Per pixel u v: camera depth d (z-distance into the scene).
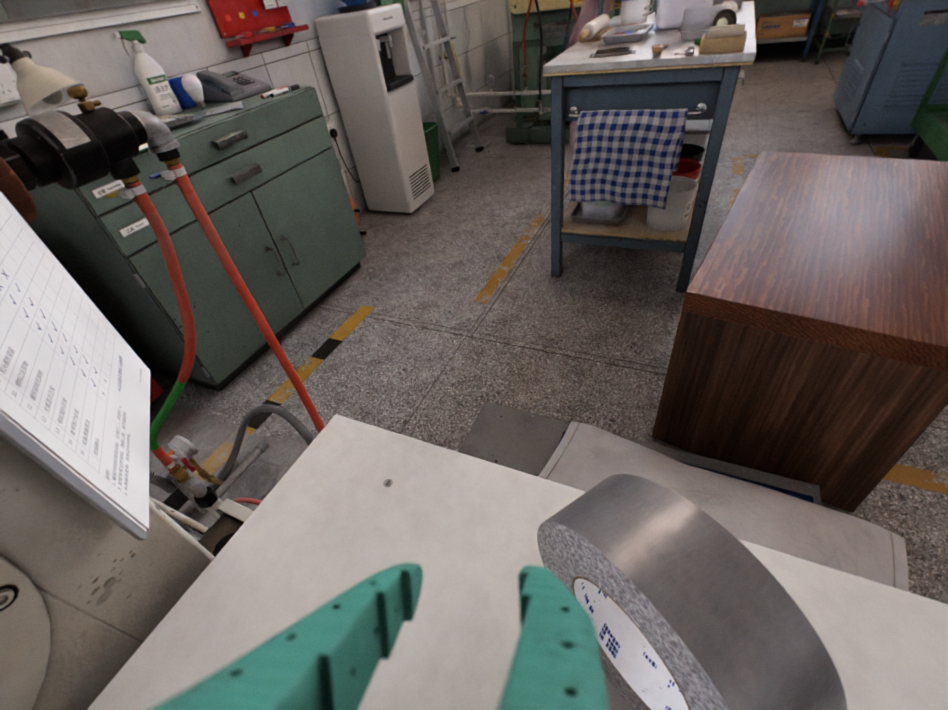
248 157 1.513
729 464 1.056
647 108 1.431
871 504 1.043
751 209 1.157
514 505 0.374
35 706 0.317
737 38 1.210
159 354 1.613
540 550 0.282
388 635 0.089
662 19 1.638
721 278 0.947
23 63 1.098
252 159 1.528
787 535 0.773
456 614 0.316
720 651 0.167
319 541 0.372
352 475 0.418
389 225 2.576
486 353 1.620
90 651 0.345
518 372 1.524
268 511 0.400
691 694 0.182
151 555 0.375
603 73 1.388
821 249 0.981
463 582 0.332
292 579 0.350
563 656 0.066
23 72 1.095
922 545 0.964
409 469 0.415
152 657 0.320
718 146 1.384
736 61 1.223
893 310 0.808
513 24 3.046
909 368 0.781
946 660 0.264
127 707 0.299
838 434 0.931
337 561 0.357
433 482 0.401
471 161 3.248
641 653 0.257
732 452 1.121
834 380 0.867
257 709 0.058
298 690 0.064
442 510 0.379
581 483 0.970
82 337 0.360
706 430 1.126
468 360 1.603
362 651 0.081
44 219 1.296
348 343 1.770
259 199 1.583
